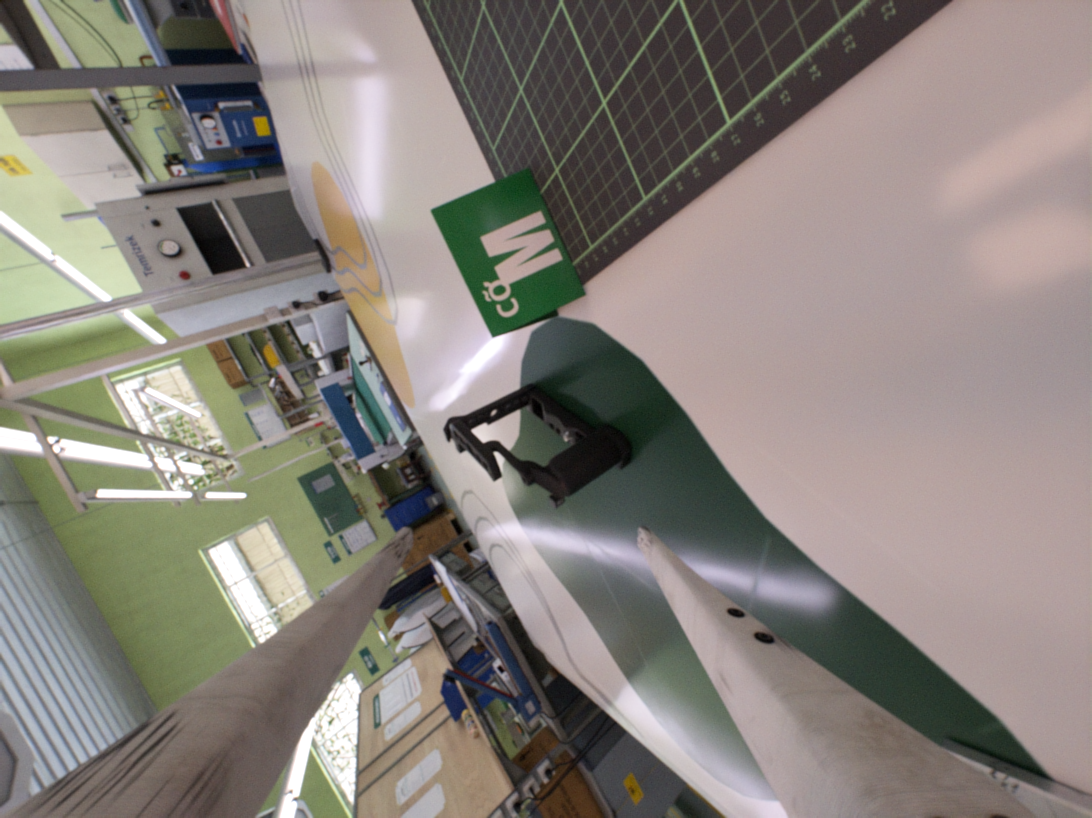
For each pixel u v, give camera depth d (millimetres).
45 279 4818
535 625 907
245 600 6381
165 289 828
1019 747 174
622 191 209
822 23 124
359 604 98
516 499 603
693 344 219
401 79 340
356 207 602
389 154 426
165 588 5976
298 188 883
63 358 5977
